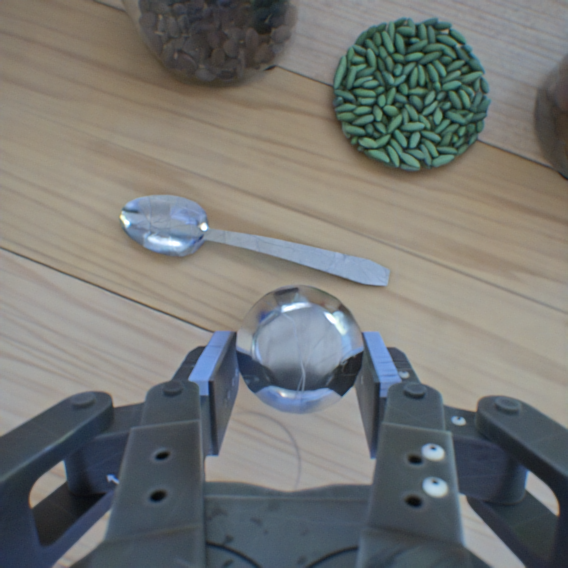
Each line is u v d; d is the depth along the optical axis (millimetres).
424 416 85
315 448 200
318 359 111
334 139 216
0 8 224
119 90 219
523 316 207
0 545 69
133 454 67
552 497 198
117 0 224
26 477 72
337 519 61
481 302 207
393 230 211
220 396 111
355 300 208
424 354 205
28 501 73
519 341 206
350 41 222
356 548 56
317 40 222
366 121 204
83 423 84
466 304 207
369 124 204
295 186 214
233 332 134
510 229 211
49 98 218
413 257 210
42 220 212
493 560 195
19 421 201
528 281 209
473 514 197
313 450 200
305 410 116
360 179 214
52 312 207
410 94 207
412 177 214
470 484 88
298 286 121
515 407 85
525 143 216
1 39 222
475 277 209
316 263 198
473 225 211
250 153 215
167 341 205
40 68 220
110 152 215
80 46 221
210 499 65
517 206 213
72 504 88
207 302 207
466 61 209
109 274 209
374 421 105
